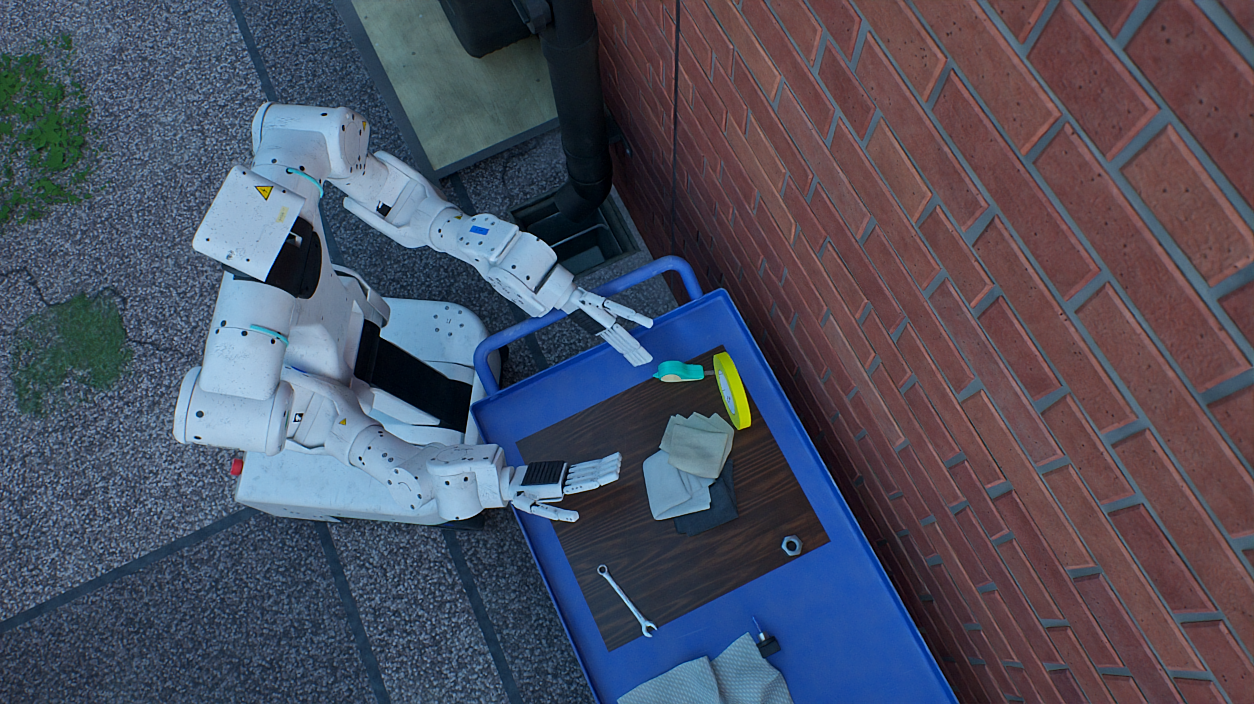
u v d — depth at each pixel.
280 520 2.342
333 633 2.242
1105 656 0.977
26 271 2.623
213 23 2.873
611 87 2.055
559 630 2.213
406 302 2.109
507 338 1.529
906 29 0.802
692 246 1.989
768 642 1.373
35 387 2.503
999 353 0.912
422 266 2.554
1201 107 0.540
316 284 1.309
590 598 1.440
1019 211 0.763
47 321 2.566
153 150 2.732
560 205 2.385
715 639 1.410
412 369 1.844
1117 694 0.990
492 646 2.210
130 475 2.405
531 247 1.433
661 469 1.477
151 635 2.266
